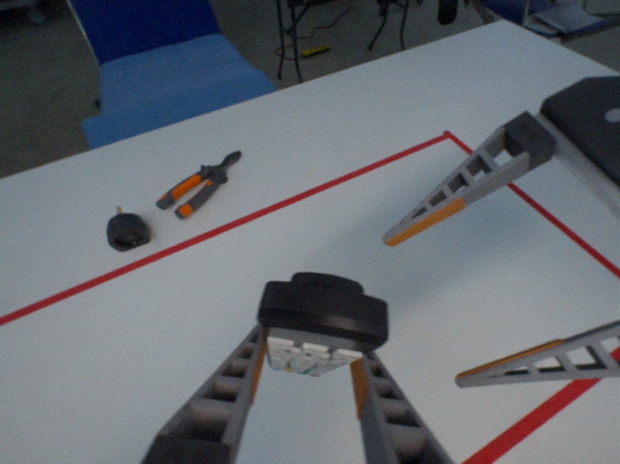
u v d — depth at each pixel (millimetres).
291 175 566
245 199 535
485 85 714
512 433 333
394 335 396
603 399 349
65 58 2666
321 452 329
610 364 110
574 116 131
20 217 527
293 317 105
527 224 489
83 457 332
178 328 409
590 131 126
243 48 2677
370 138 618
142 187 559
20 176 585
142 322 415
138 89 1130
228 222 508
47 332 411
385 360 379
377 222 499
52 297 440
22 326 417
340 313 106
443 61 781
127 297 437
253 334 141
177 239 491
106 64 1291
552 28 1910
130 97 1060
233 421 91
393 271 448
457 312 411
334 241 481
